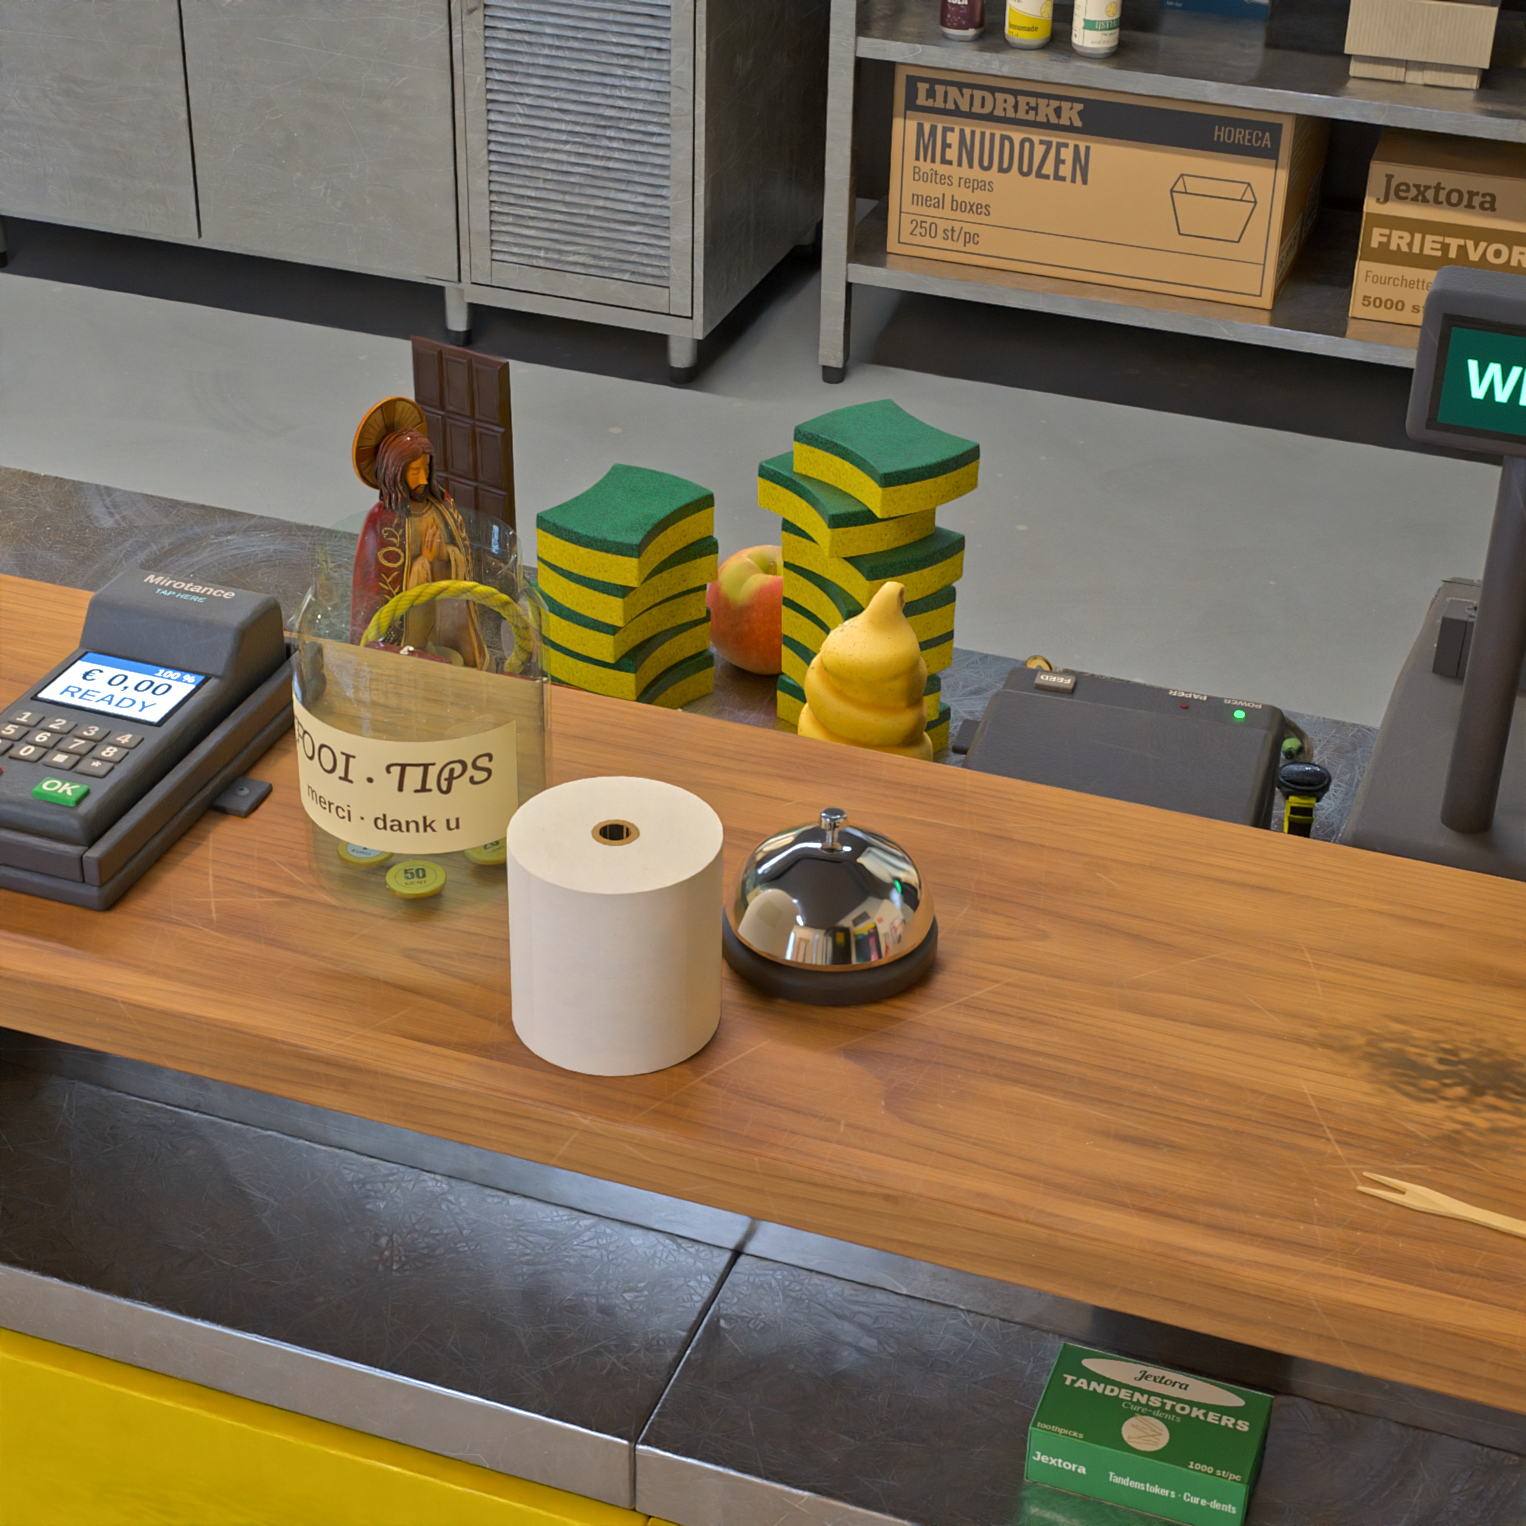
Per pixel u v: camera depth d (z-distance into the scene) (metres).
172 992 1.043
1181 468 4.095
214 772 1.149
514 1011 1.023
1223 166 4.019
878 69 4.663
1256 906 1.107
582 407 4.235
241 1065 1.033
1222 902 1.109
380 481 1.566
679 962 0.988
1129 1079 1.010
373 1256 1.230
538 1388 1.162
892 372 4.375
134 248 4.759
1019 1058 1.019
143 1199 1.259
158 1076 1.310
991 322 4.559
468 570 1.617
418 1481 1.201
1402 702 1.291
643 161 4.076
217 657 1.172
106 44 4.286
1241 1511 1.091
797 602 1.591
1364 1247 0.934
